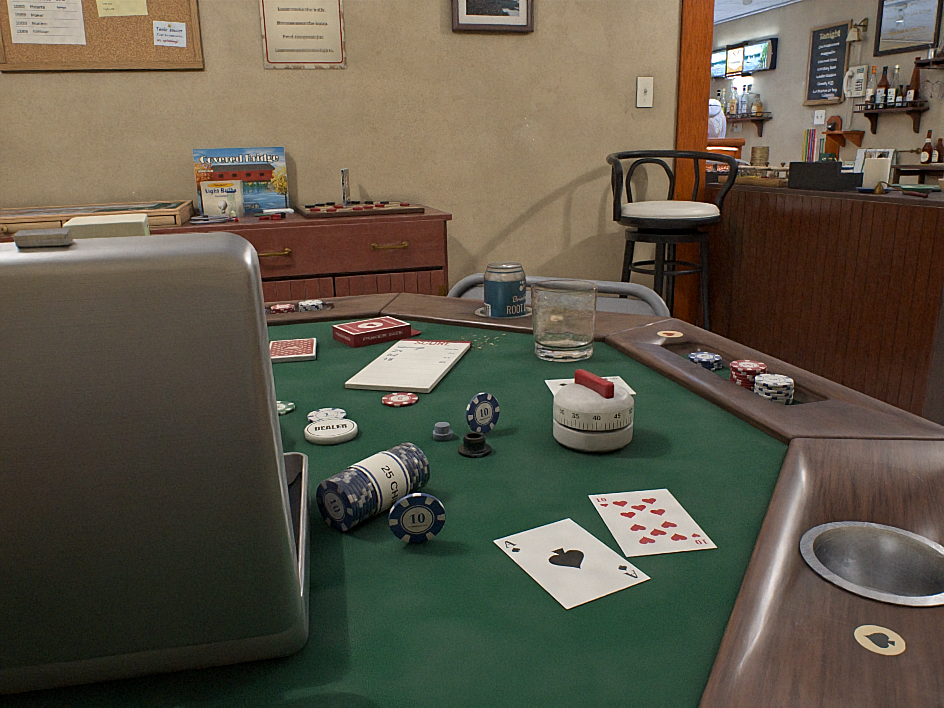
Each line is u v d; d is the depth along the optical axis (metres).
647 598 0.431
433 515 0.491
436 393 0.803
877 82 5.330
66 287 0.245
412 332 1.062
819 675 0.349
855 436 0.635
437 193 2.735
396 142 2.646
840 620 0.389
